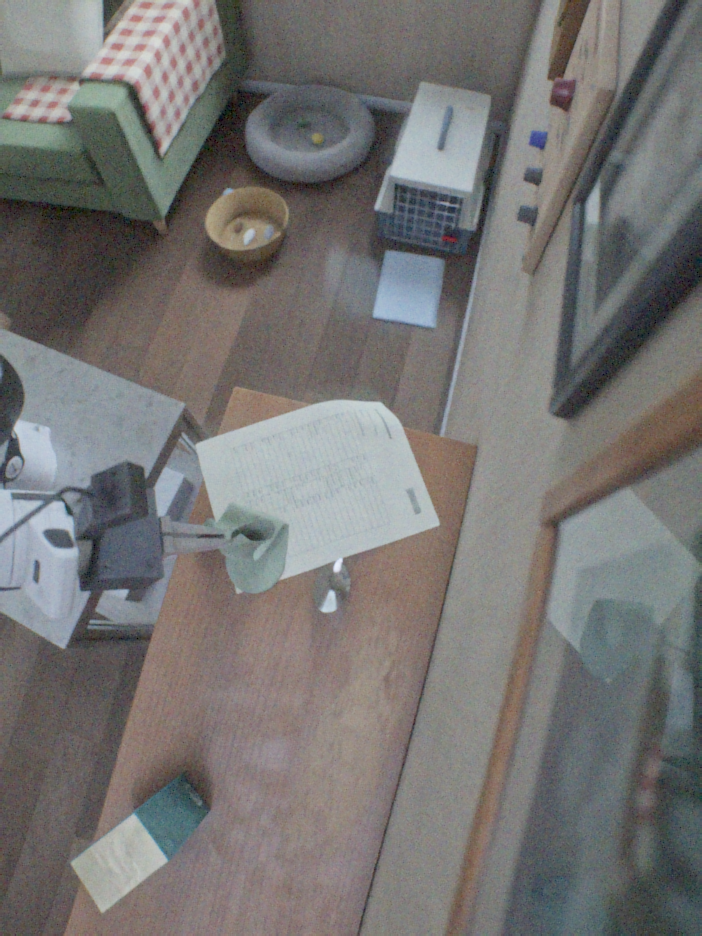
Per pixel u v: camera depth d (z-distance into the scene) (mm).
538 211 575
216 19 1574
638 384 246
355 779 640
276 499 750
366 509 742
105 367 1701
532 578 287
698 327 195
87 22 1429
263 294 1775
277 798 633
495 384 747
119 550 505
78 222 1890
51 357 1031
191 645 692
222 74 1770
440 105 1657
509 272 872
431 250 1826
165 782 637
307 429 781
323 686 676
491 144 1805
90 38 1451
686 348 202
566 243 474
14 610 882
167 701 669
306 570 721
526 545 383
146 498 427
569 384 308
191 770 642
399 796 609
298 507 747
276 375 1685
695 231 177
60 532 445
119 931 580
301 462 766
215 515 744
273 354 1707
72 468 961
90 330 1744
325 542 728
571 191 493
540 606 272
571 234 381
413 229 1753
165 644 692
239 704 669
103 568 488
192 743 653
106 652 1436
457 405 1327
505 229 1103
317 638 695
